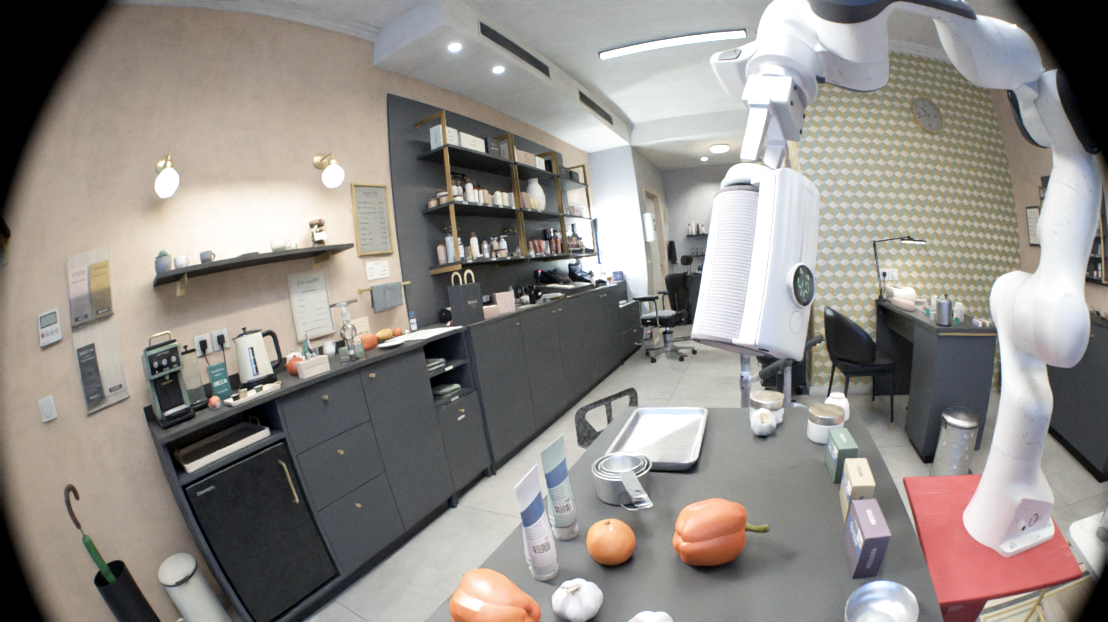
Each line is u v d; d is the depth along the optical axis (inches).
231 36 38.94
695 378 149.18
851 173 90.51
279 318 63.23
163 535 37.01
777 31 12.05
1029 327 9.36
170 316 42.42
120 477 31.34
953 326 54.14
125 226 31.74
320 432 53.44
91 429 27.12
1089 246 5.17
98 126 20.35
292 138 60.56
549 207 158.50
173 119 34.94
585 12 81.72
